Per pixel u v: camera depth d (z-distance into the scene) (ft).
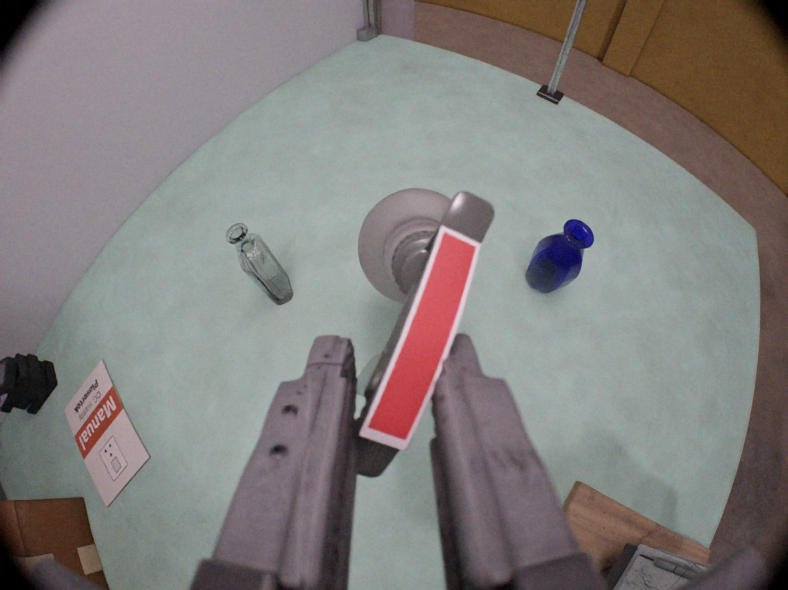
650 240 1.615
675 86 7.319
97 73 1.004
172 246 1.628
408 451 1.220
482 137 1.920
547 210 1.682
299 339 1.408
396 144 1.888
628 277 1.516
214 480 1.148
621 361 1.338
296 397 0.213
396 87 2.167
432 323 0.266
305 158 1.857
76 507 0.937
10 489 0.924
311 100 2.126
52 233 1.239
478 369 0.250
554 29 8.586
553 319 1.431
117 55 1.041
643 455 1.152
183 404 1.279
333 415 0.203
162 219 1.716
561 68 1.882
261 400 1.299
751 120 5.901
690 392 1.250
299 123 2.010
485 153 1.857
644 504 1.056
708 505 0.992
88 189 1.357
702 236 1.643
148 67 1.262
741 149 6.956
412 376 0.258
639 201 1.737
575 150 1.901
